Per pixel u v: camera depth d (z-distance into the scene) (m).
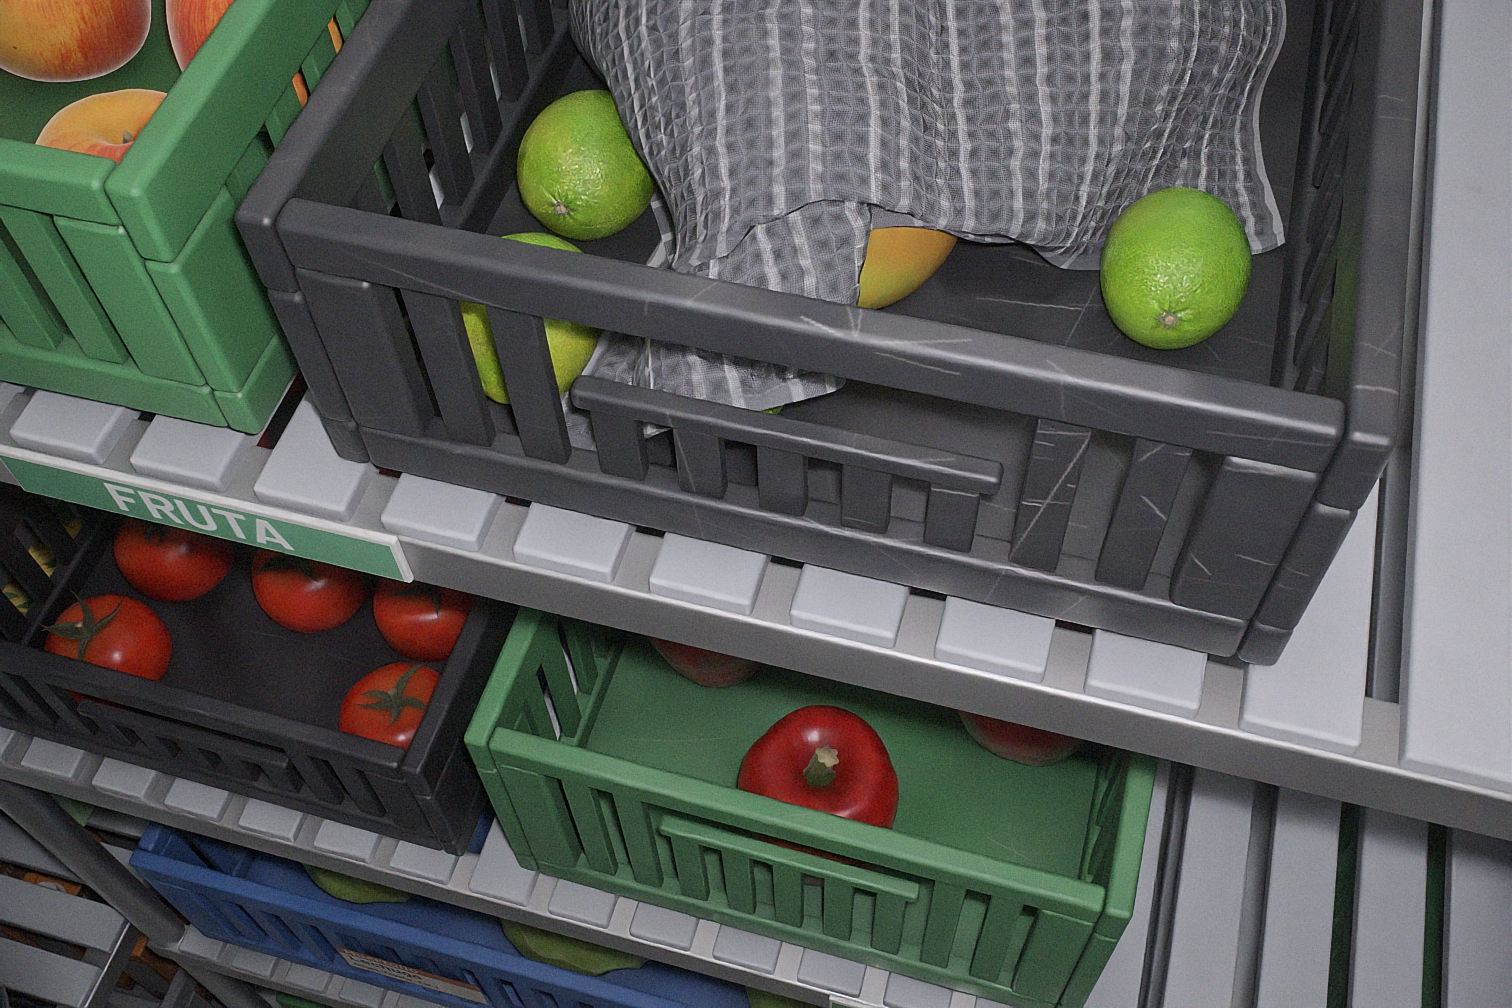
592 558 0.478
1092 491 0.472
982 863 0.636
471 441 0.465
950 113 0.475
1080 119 0.484
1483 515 0.477
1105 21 0.487
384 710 0.805
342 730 0.809
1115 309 0.485
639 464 0.449
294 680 0.872
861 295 0.480
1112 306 0.487
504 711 0.688
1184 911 0.794
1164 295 0.469
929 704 0.852
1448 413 0.500
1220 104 0.528
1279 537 0.387
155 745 0.815
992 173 0.472
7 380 0.512
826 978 0.780
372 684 0.813
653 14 0.483
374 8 0.445
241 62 0.441
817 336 0.373
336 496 0.494
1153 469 0.384
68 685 0.763
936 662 0.463
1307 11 0.596
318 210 0.399
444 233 0.393
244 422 0.492
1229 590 0.413
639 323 0.388
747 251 0.448
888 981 0.778
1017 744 0.772
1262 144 0.556
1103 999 0.770
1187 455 0.375
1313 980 0.772
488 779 0.707
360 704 0.804
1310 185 0.519
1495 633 0.454
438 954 1.012
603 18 0.509
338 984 1.173
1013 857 0.800
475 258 0.388
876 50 0.462
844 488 0.429
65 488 0.524
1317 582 0.399
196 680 0.873
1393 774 0.440
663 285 0.381
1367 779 0.446
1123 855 0.636
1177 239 0.468
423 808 0.760
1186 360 0.500
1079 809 0.814
